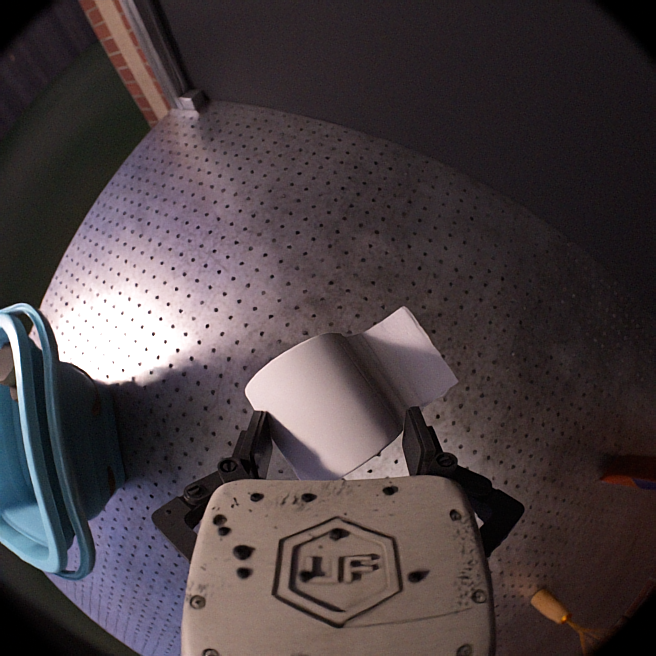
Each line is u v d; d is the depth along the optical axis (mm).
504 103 278
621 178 239
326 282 415
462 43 224
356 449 154
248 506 95
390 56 294
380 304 407
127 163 487
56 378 205
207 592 60
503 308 402
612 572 260
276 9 256
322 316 406
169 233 441
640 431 340
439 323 400
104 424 339
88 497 241
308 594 62
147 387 391
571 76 171
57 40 1521
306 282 416
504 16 152
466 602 53
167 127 501
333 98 418
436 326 399
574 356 383
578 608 249
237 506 95
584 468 341
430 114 368
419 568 68
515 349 389
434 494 96
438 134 399
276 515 91
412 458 151
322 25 274
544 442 357
